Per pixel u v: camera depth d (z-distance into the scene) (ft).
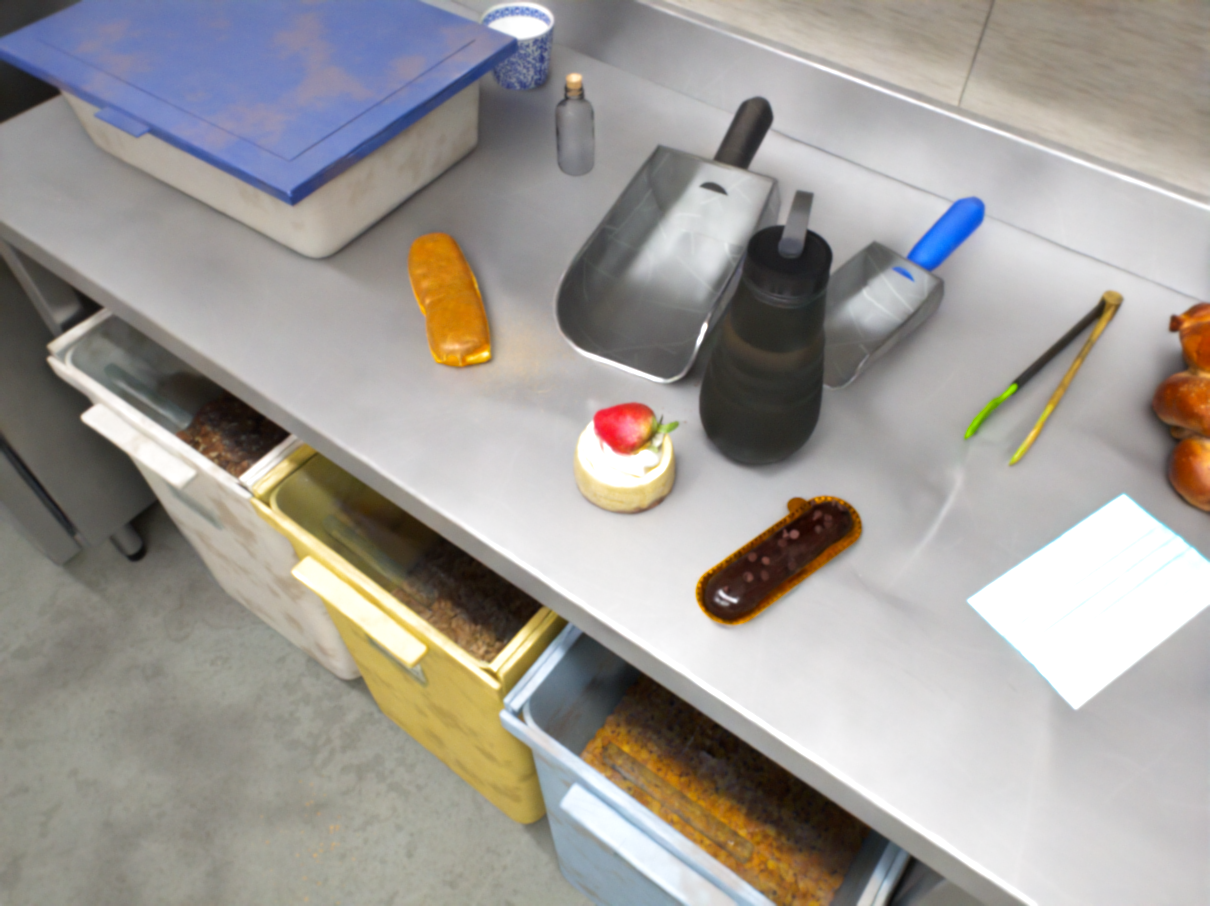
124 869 4.578
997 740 2.000
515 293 2.849
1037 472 2.449
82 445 4.743
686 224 3.028
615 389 2.611
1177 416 2.400
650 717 3.767
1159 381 2.656
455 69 2.934
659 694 3.814
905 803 1.915
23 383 4.313
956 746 1.991
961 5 2.800
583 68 3.652
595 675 3.386
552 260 2.946
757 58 3.249
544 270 2.916
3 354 4.166
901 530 2.330
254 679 5.197
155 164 3.083
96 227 3.015
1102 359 2.708
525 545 2.289
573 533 2.312
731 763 3.633
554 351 2.699
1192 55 2.525
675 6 3.365
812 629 2.157
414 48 2.999
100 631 5.366
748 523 2.337
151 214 3.060
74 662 5.246
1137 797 1.930
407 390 2.598
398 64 2.938
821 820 3.510
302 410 2.548
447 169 3.234
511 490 2.391
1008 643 2.142
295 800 4.792
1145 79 2.631
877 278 2.821
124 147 3.131
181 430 4.460
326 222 2.830
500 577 4.380
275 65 2.924
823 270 1.990
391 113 2.778
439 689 3.514
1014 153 2.917
